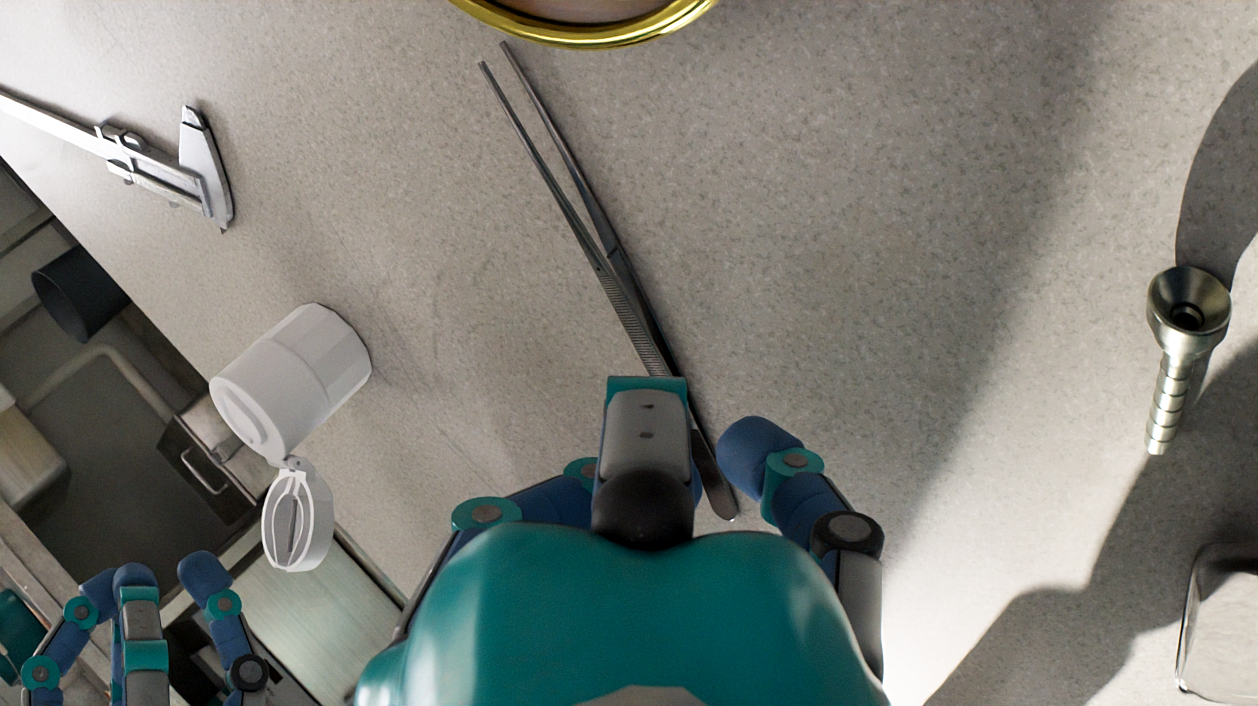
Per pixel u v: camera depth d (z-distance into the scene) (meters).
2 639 2.162
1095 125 0.132
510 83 0.258
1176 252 0.128
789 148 0.199
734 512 0.290
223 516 2.382
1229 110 0.104
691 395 0.278
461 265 0.331
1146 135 0.123
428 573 0.173
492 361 0.353
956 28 0.147
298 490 0.421
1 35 0.497
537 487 0.192
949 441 0.206
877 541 0.149
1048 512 0.188
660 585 0.112
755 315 0.239
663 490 0.122
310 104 0.336
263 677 0.347
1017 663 0.220
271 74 0.342
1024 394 0.179
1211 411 0.134
